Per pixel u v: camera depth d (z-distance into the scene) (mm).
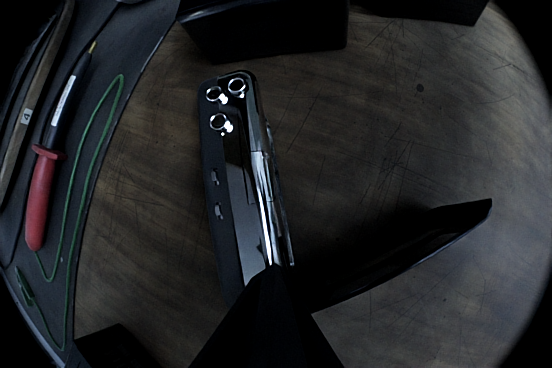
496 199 146
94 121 220
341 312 160
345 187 171
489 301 136
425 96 167
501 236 141
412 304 151
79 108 231
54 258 213
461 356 133
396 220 161
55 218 219
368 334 154
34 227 191
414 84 170
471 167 154
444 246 90
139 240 195
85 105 228
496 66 155
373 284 94
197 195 189
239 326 61
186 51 212
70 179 213
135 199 200
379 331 152
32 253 227
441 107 163
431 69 168
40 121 254
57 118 197
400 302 153
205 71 203
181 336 178
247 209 97
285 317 52
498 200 146
